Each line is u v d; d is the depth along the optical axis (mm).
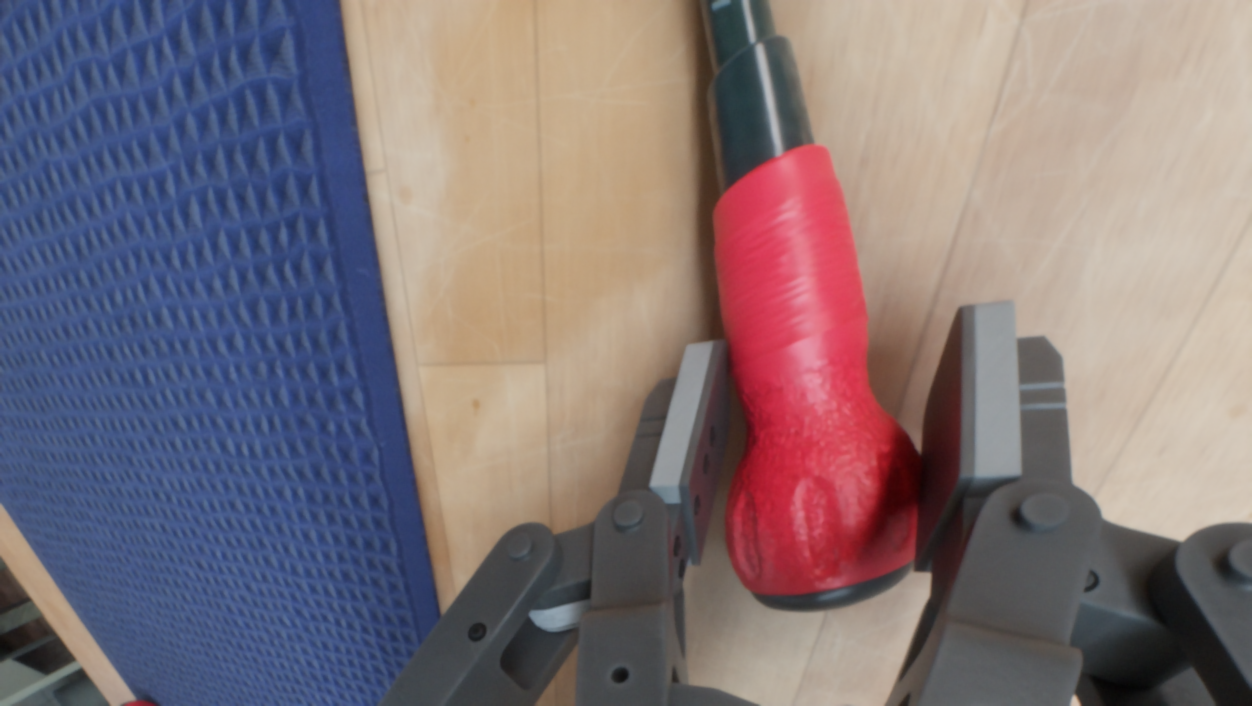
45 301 178
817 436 85
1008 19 65
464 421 142
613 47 85
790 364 82
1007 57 68
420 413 146
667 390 92
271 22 99
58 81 125
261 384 160
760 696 155
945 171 78
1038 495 56
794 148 72
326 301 134
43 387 210
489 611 82
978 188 77
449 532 168
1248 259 68
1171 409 82
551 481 142
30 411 226
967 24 67
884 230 85
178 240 141
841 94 77
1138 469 89
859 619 128
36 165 144
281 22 99
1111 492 93
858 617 128
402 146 107
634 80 87
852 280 77
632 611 67
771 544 93
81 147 135
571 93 91
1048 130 70
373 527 177
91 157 135
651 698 61
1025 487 58
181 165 127
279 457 176
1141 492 90
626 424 124
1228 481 84
